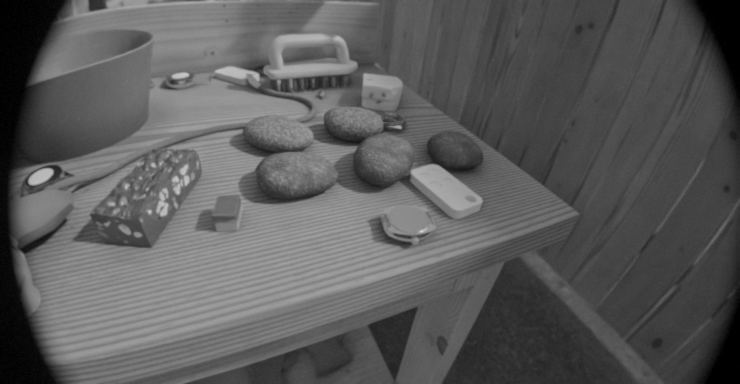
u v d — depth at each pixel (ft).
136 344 0.576
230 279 0.729
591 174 3.596
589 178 3.628
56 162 1.010
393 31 6.992
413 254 0.851
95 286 0.660
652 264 3.097
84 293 0.640
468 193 1.042
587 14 3.218
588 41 3.288
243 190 0.994
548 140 4.050
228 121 1.360
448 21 5.313
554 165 4.040
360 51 2.188
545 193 1.156
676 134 2.689
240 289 0.711
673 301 2.923
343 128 1.253
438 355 1.716
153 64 1.695
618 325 3.542
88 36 1.286
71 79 0.857
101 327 0.588
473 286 1.325
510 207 1.064
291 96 1.602
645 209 3.090
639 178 3.097
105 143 1.097
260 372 2.319
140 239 0.751
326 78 1.932
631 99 3.016
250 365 2.373
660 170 2.889
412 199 1.045
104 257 0.727
